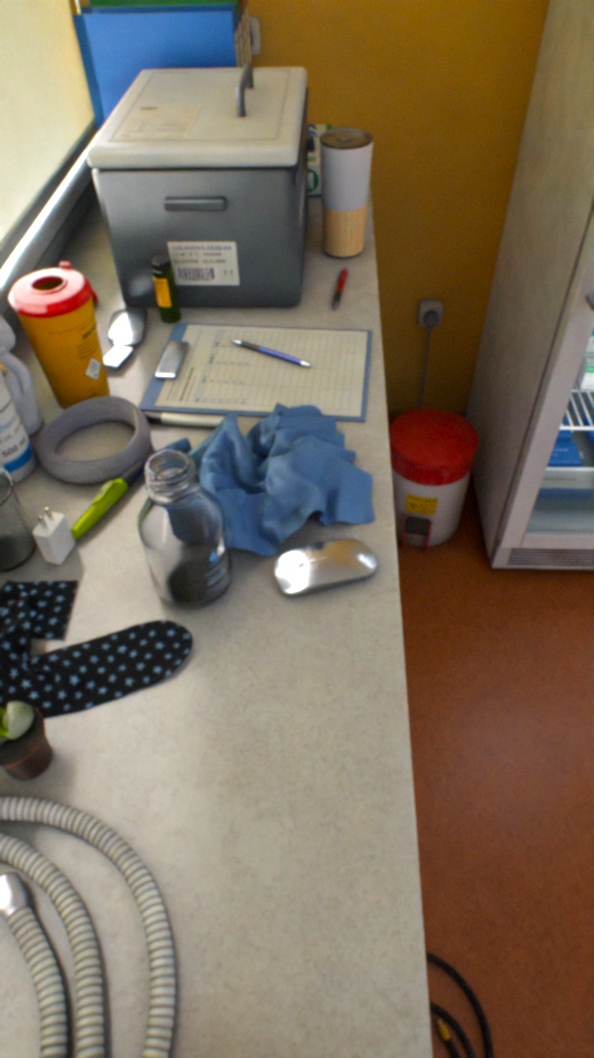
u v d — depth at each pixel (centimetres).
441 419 174.4
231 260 105.1
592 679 159.2
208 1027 46.7
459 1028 114.3
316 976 48.6
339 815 56.1
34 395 87.9
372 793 57.2
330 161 110.0
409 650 165.9
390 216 174.4
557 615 171.6
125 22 119.0
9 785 58.5
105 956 49.7
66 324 83.1
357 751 59.8
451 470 166.9
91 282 118.5
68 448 88.5
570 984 119.2
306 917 51.1
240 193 97.6
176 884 52.9
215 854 54.3
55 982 47.3
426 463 165.3
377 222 175.7
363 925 50.6
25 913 50.1
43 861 52.8
